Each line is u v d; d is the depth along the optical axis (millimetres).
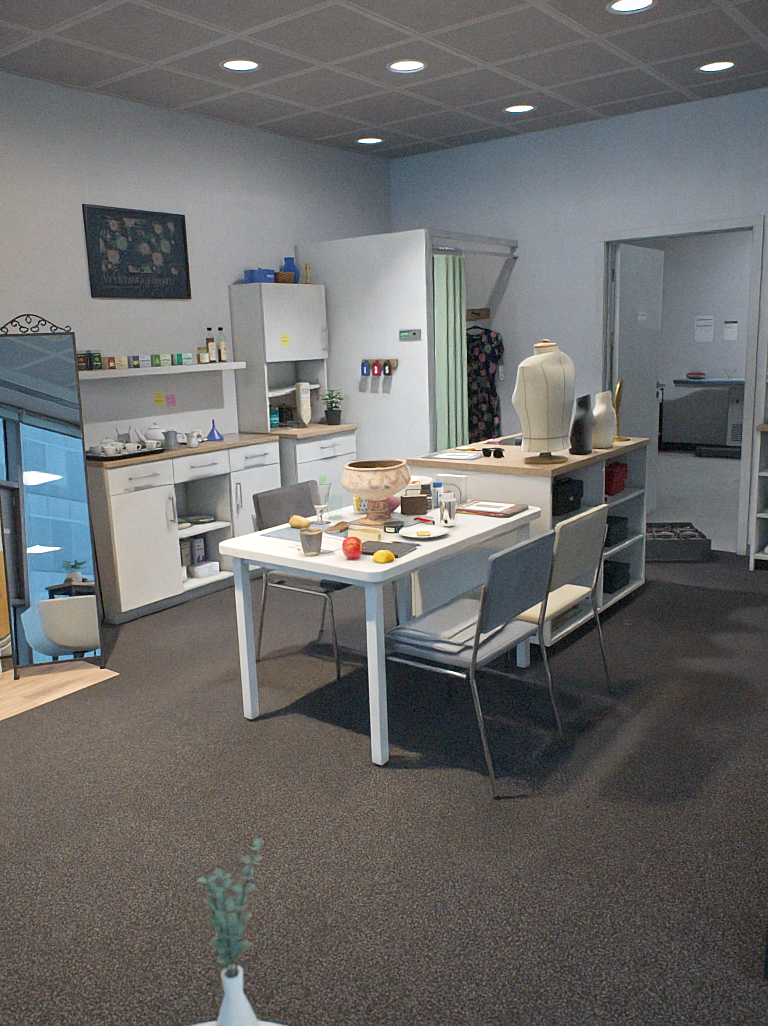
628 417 6272
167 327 5173
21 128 4337
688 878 2342
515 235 6163
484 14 3699
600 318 5871
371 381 5763
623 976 1997
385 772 2968
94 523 4589
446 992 1968
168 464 4732
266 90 4711
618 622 4391
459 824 2638
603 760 2997
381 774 2955
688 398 10145
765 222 5144
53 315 4574
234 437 5377
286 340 5555
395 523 3354
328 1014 1916
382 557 2885
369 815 2705
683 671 3741
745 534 5536
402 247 5414
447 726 3298
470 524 3431
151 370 4845
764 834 2531
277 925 2213
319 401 5993
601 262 5796
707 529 6309
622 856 2450
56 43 3866
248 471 5221
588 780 2868
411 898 2300
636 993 1945
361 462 3578
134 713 3514
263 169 5668
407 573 3026
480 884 2348
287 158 5833
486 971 2028
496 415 6444
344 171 6305
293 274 5617
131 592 4617
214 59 4163
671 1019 1868
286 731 3304
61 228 4563
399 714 3417
